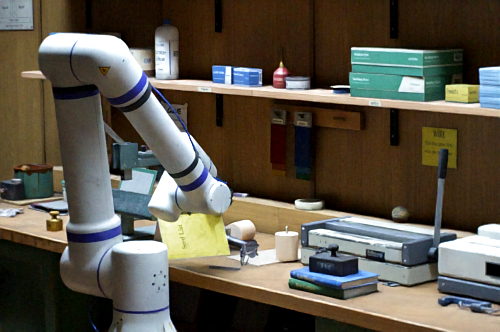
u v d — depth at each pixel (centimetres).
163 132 394.5
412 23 439.5
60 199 557.2
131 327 388.1
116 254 388.3
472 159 427.0
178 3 524.2
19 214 525.7
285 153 481.3
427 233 408.0
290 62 482.3
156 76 512.1
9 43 613.6
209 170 431.8
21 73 608.6
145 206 461.0
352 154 464.6
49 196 556.7
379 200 457.6
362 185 462.6
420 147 442.1
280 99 487.9
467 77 425.3
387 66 421.6
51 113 594.3
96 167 393.6
